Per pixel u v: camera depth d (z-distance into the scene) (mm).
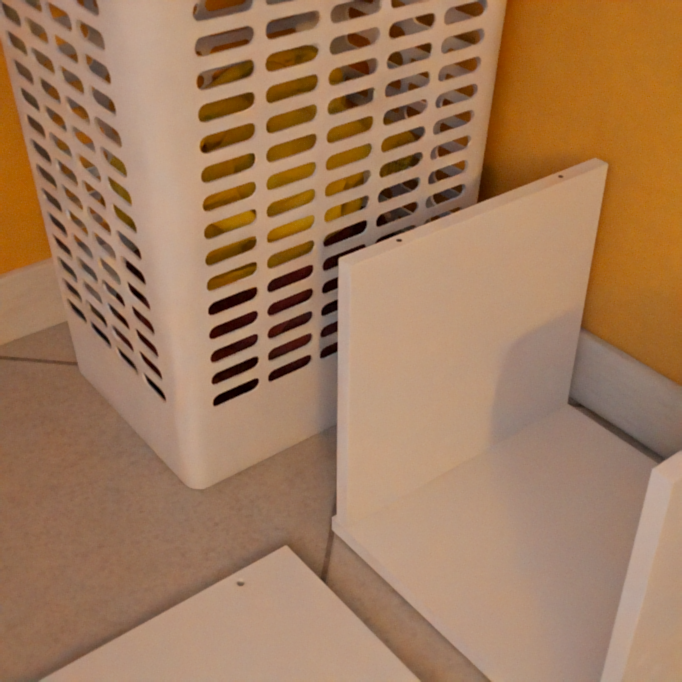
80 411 1074
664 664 715
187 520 947
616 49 905
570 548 898
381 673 795
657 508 591
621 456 995
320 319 957
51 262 1157
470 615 837
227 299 952
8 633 842
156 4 693
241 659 805
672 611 673
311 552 916
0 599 871
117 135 1042
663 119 892
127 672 794
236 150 793
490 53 917
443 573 874
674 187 908
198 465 958
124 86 735
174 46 714
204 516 952
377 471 903
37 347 1166
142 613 860
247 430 973
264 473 999
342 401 840
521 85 1010
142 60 716
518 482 965
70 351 1160
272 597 855
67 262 1002
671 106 880
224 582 868
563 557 889
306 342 970
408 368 861
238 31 1077
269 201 842
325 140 846
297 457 1018
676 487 579
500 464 985
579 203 904
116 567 901
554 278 934
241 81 763
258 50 758
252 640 820
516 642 816
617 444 1010
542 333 965
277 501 968
